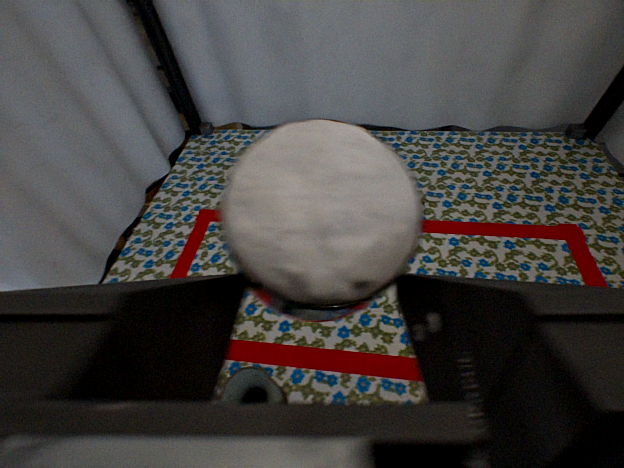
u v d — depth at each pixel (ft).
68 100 1.762
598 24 1.999
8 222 1.472
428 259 1.920
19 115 1.531
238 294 0.437
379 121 2.781
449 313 0.275
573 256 1.853
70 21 1.720
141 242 2.186
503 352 0.194
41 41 1.641
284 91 2.674
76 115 1.813
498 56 2.195
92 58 1.872
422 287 0.347
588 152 2.390
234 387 1.227
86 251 1.927
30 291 0.186
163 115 2.616
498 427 0.202
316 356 1.615
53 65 1.697
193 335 0.281
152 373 0.212
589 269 1.794
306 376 1.560
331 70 2.469
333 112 2.759
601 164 2.301
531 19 2.019
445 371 0.285
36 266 1.598
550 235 1.956
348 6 2.137
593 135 2.444
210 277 0.351
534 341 0.168
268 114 2.861
